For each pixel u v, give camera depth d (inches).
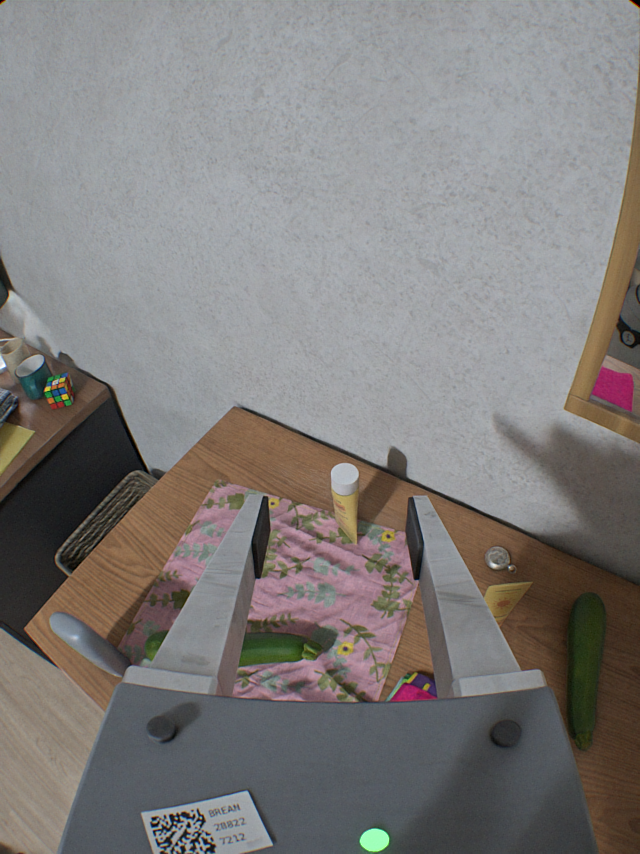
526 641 20.77
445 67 12.05
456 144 14.11
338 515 24.17
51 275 36.89
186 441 42.44
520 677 4.20
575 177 12.49
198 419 38.33
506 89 11.57
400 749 3.03
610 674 18.83
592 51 8.79
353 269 20.67
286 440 30.19
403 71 12.92
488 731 3.09
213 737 3.14
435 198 16.16
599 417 17.28
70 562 44.00
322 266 21.49
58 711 48.83
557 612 21.54
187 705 3.40
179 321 30.73
